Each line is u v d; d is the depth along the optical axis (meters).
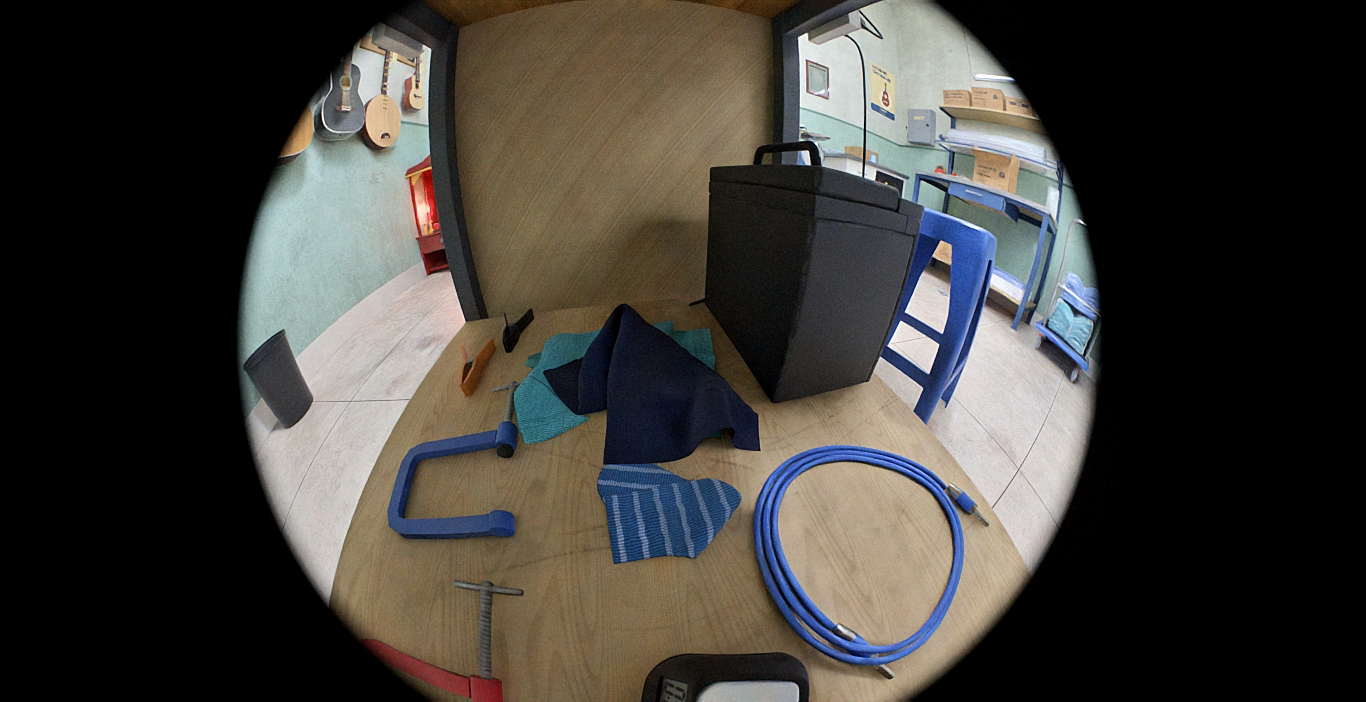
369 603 0.074
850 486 0.212
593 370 0.318
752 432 0.278
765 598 0.141
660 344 0.341
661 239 0.541
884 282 0.240
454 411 0.290
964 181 1.048
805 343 0.260
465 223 0.432
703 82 0.384
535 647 0.103
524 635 0.109
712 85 0.389
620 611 0.137
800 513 0.198
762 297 0.298
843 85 1.589
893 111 1.715
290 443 0.298
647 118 0.411
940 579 0.108
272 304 0.339
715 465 0.247
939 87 1.111
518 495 0.211
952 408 0.513
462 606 0.114
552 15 0.255
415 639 0.072
